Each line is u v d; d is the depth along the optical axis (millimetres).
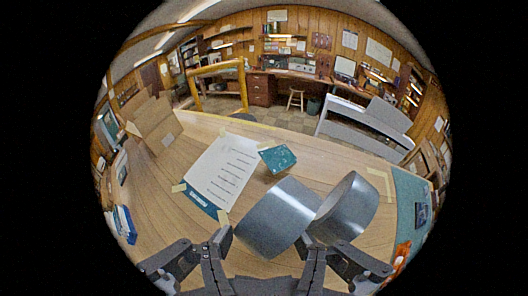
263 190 206
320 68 1595
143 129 170
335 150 274
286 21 1135
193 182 206
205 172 226
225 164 243
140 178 181
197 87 3041
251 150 272
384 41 532
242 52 1908
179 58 2197
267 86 1793
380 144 834
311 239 71
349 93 1804
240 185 211
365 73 1323
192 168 230
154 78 2138
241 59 922
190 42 1672
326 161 251
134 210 104
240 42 1607
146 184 175
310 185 212
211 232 143
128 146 273
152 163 227
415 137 921
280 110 2097
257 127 331
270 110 2092
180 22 540
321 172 231
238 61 917
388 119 605
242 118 817
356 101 1842
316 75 1592
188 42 1580
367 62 1135
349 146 1494
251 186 211
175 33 926
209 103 2427
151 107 175
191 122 362
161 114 220
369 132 1771
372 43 763
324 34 1128
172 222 135
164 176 205
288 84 2167
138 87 1562
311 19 966
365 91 1253
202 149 272
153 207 141
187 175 216
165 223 127
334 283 61
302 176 226
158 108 201
